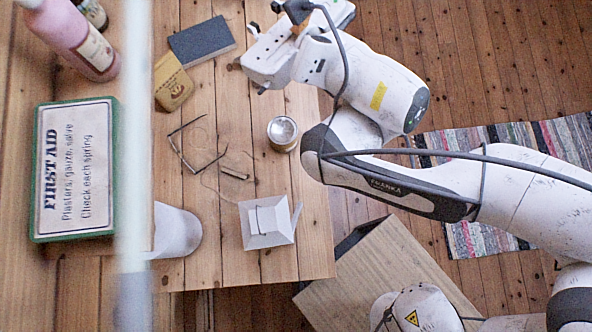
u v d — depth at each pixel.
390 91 0.501
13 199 0.534
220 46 1.093
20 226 0.543
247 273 0.974
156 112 1.072
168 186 1.024
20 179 0.551
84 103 0.562
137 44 0.078
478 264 1.676
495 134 1.802
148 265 0.978
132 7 0.080
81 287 0.683
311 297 1.029
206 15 1.140
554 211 0.417
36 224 0.522
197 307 1.434
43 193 0.532
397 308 0.695
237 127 1.061
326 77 0.552
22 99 0.569
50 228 0.521
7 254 0.515
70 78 0.652
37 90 0.605
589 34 1.925
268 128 0.975
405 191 0.490
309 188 1.023
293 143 0.994
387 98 0.504
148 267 0.977
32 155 0.544
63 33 0.512
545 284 1.657
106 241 0.590
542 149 1.785
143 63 0.079
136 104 0.075
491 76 1.874
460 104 1.841
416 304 0.668
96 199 0.530
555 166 0.436
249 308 1.634
